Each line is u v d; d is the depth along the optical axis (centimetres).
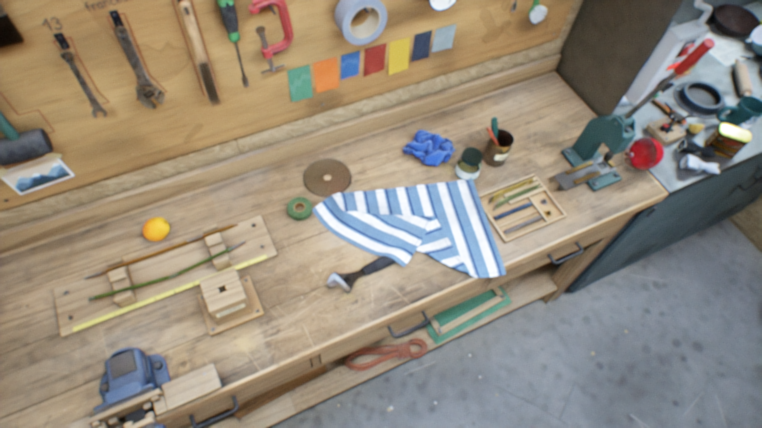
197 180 145.1
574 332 224.5
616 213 150.7
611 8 151.9
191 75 115.9
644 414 206.9
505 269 142.3
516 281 218.1
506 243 143.3
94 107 106.5
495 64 167.4
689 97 174.9
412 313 140.5
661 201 163.4
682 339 225.2
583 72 171.3
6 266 132.2
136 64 103.1
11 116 104.5
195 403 116.4
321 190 149.6
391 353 194.2
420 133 160.3
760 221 246.5
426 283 135.4
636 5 143.7
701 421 206.5
